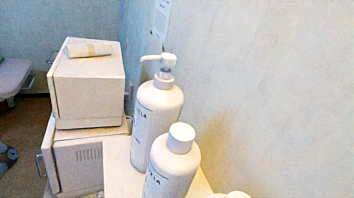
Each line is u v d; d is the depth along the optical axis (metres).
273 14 0.256
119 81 0.622
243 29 0.309
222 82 0.365
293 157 0.232
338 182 0.190
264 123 0.273
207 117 0.417
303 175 0.221
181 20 0.538
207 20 0.411
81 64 0.632
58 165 0.656
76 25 2.112
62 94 0.581
